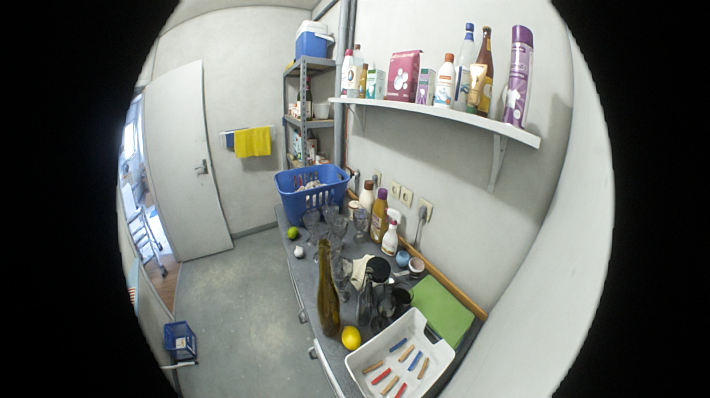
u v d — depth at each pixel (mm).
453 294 670
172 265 1309
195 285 1269
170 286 1087
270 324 1235
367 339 510
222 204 1748
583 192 120
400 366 437
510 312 290
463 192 629
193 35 814
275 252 1935
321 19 1353
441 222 743
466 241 648
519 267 462
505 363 150
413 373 417
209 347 862
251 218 2059
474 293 636
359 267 720
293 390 855
